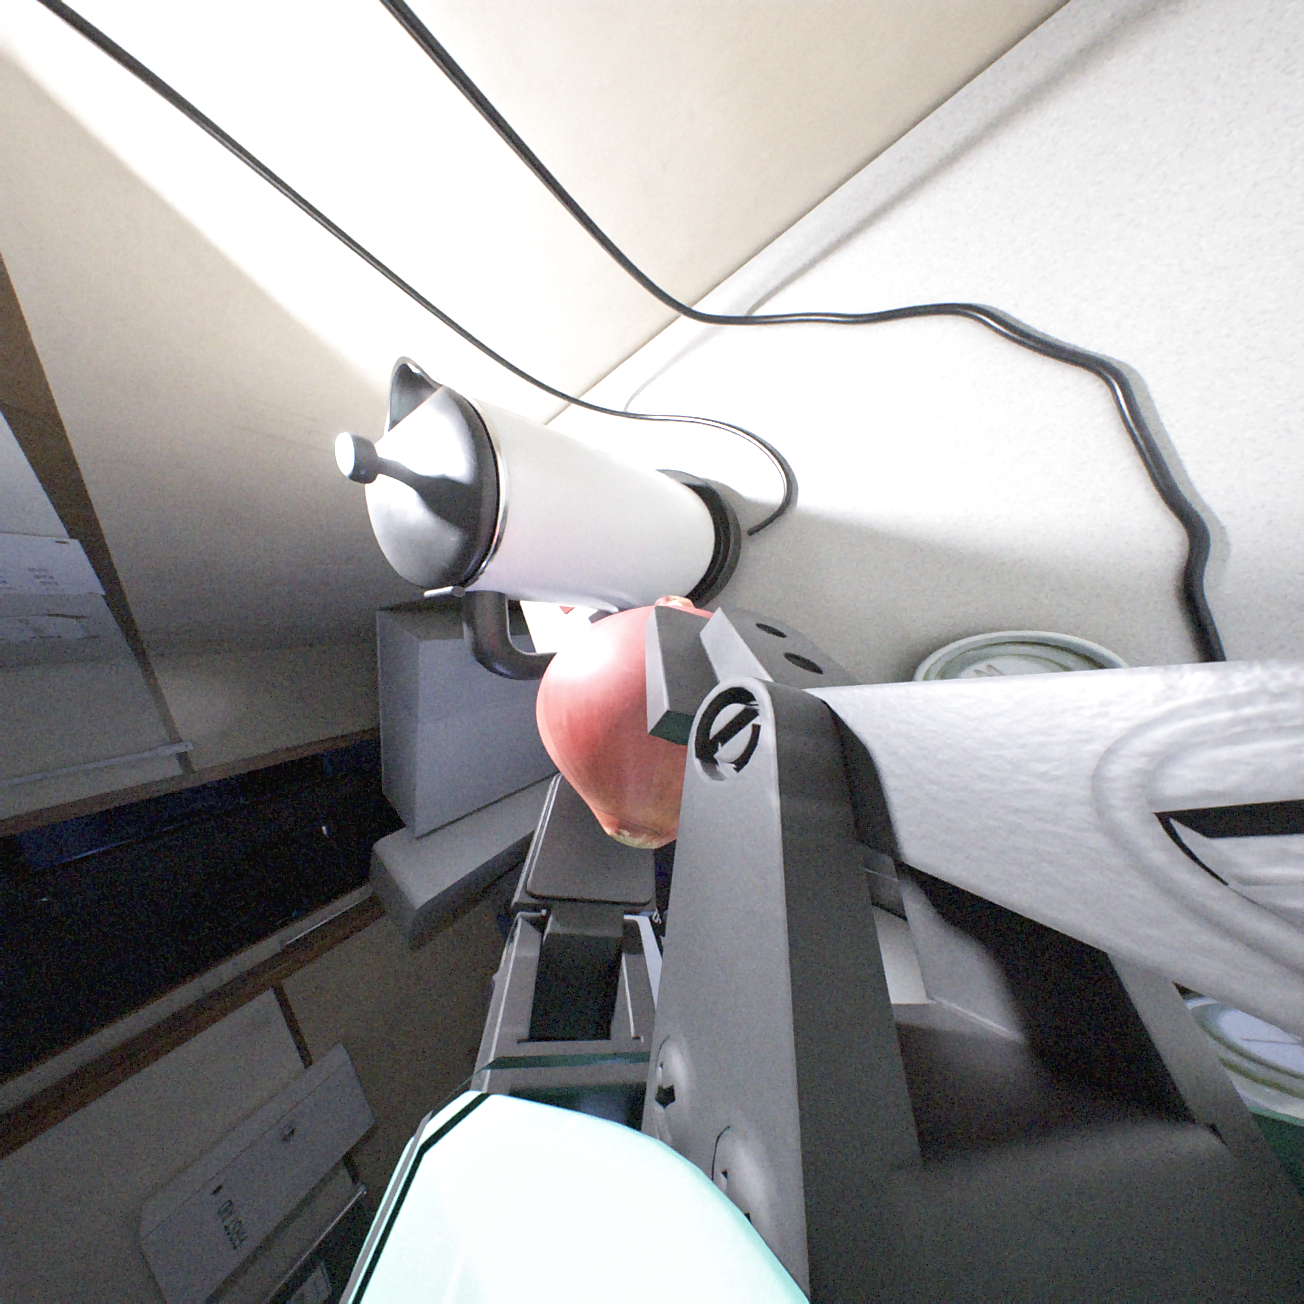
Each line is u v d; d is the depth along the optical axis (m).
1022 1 0.157
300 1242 1.215
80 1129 0.965
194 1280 0.976
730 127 0.180
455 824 1.510
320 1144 1.205
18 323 0.210
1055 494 0.193
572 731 0.069
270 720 1.418
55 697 1.065
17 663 0.995
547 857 0.078
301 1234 1.221
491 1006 0.060
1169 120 0.151
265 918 2.425
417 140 0.167
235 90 0.145
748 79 0.166
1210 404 0.161
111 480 0.352
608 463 0.188
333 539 0.567
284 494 0.425
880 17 0.155
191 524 0.454
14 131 0.145
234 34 0.133
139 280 0.200
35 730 1.030
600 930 0.070
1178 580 0.177
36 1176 0.910
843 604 0.262
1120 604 0.189
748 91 0.169
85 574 0.533
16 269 0.187
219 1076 1.156
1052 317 0.180
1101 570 0.190
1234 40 0.140
